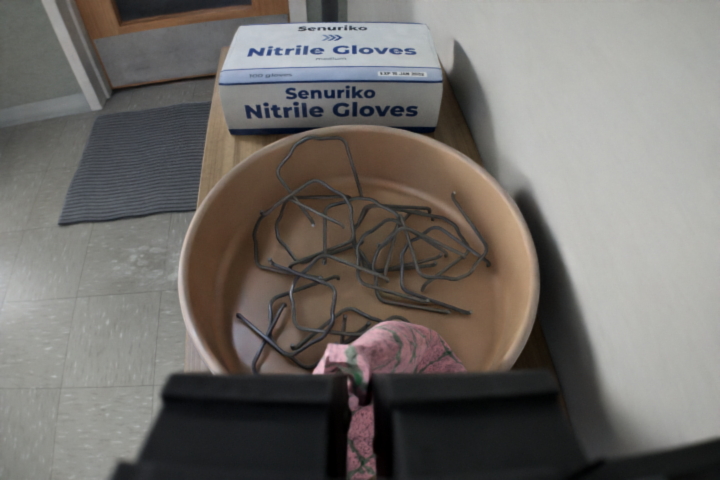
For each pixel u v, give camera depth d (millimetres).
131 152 1664
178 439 54
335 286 355
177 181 1583
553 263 324
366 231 364
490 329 339
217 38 1796
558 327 322
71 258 1382
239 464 51
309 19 1683
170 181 1582
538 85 316
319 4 1635
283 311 341
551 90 299
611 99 233
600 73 239
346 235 383
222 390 61
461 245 367
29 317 1246
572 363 303
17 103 1698
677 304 195
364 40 450
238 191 350
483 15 397
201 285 315
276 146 355
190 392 60
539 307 353
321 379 65
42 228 1446
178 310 1300
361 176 414
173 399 60
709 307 174
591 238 271
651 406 215
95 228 1457
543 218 334
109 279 1346
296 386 63
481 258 358
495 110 403
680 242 191
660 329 209
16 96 1668
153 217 1494
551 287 330
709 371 173
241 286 351
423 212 388
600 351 267
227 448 54
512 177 384
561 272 313
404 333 211
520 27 329
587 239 276
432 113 440
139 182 1575
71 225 1459
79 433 1062
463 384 64
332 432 63
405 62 426
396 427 58
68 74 1654
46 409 1087
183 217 1499
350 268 365
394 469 58
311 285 345
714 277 170
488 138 429
